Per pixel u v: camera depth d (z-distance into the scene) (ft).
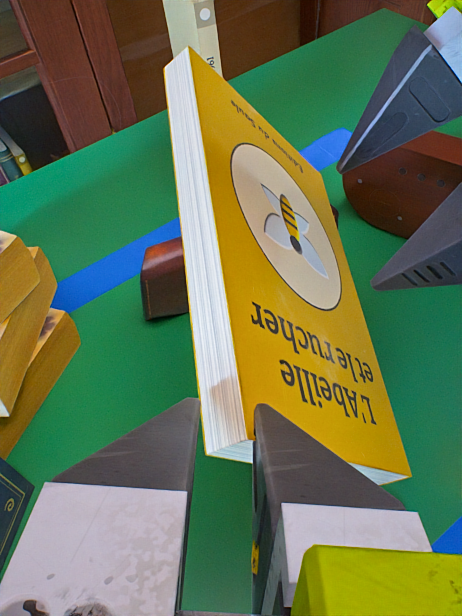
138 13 3.363
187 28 1.349
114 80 2.463
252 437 0.458
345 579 0.202
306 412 0.555
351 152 0.760
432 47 0.660
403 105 0.711
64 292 1.459
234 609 0.946
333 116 1.861
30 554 0.233
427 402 1.158
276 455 0.382
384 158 1.316
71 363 1.310
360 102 1.899
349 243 1.475
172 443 0.386
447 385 1.178
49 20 2.138
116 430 1.185
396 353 1.242
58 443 1.179
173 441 0.389
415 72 0.681
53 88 2.317
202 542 1.021
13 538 1.054
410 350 1.243
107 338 1.347
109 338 1.347
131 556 0.237
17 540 1.056
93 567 0.230
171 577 0.230
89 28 2.251
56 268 1.521
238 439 0.461
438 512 1.015
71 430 1.196
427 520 1.008
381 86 0.740
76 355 1.324
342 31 2.240
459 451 1.084
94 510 0.258
